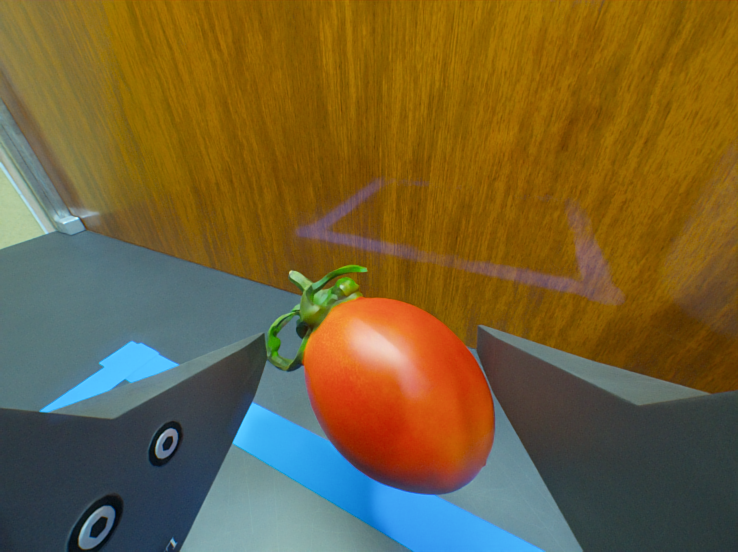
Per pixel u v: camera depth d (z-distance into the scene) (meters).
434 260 0.284
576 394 0.061
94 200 0.523
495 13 0.179
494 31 0.183
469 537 0.188
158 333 0.348
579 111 0.185
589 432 0.059
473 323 0.301
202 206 0.398
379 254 0.309
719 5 0.143
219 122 0.313
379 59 0.219
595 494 0.058
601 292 0.233
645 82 0.167
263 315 0.370
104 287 0.430
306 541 0.189
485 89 0.200
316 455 0.231
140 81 0.333
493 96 0.200
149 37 0.298
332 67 0.236
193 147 0.349
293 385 0.285
